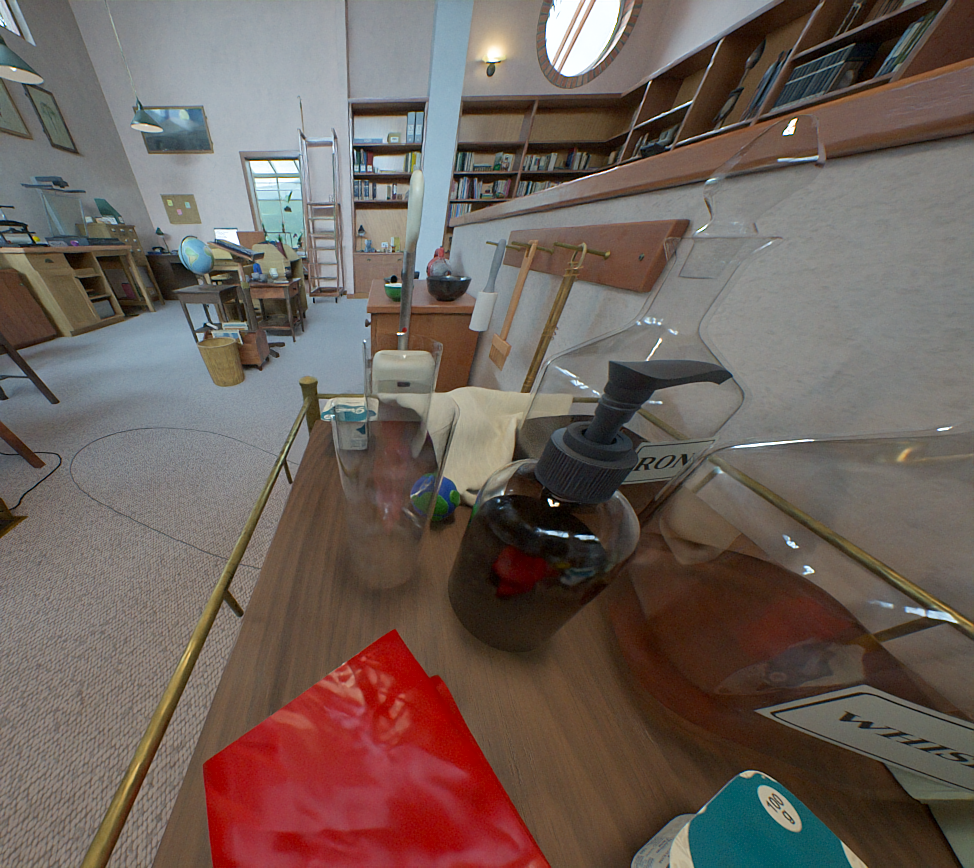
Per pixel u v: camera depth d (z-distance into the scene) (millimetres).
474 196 4718
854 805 132
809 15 2490
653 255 367
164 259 5116
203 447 1608
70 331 3436
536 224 687
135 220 5027
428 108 4117
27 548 1083
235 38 4037
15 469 1457
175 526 1165
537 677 170
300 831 114
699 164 315
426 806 122
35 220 3580
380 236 5381
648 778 138
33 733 676
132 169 4934
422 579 220
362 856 113
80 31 4050
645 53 3986
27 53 3461
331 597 209
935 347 190
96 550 1075
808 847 93
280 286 2909
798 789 136
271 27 3968
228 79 4272
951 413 184
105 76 4298
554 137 4509
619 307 442
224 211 5243
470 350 1052
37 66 3563
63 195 3887
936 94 180
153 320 4163
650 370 92
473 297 1080
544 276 648
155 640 833
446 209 4774
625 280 409
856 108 211
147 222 5285
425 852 117
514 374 781
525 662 177
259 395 2145
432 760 129
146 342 3266
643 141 3675
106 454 1558
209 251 2726
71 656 801
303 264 8085
